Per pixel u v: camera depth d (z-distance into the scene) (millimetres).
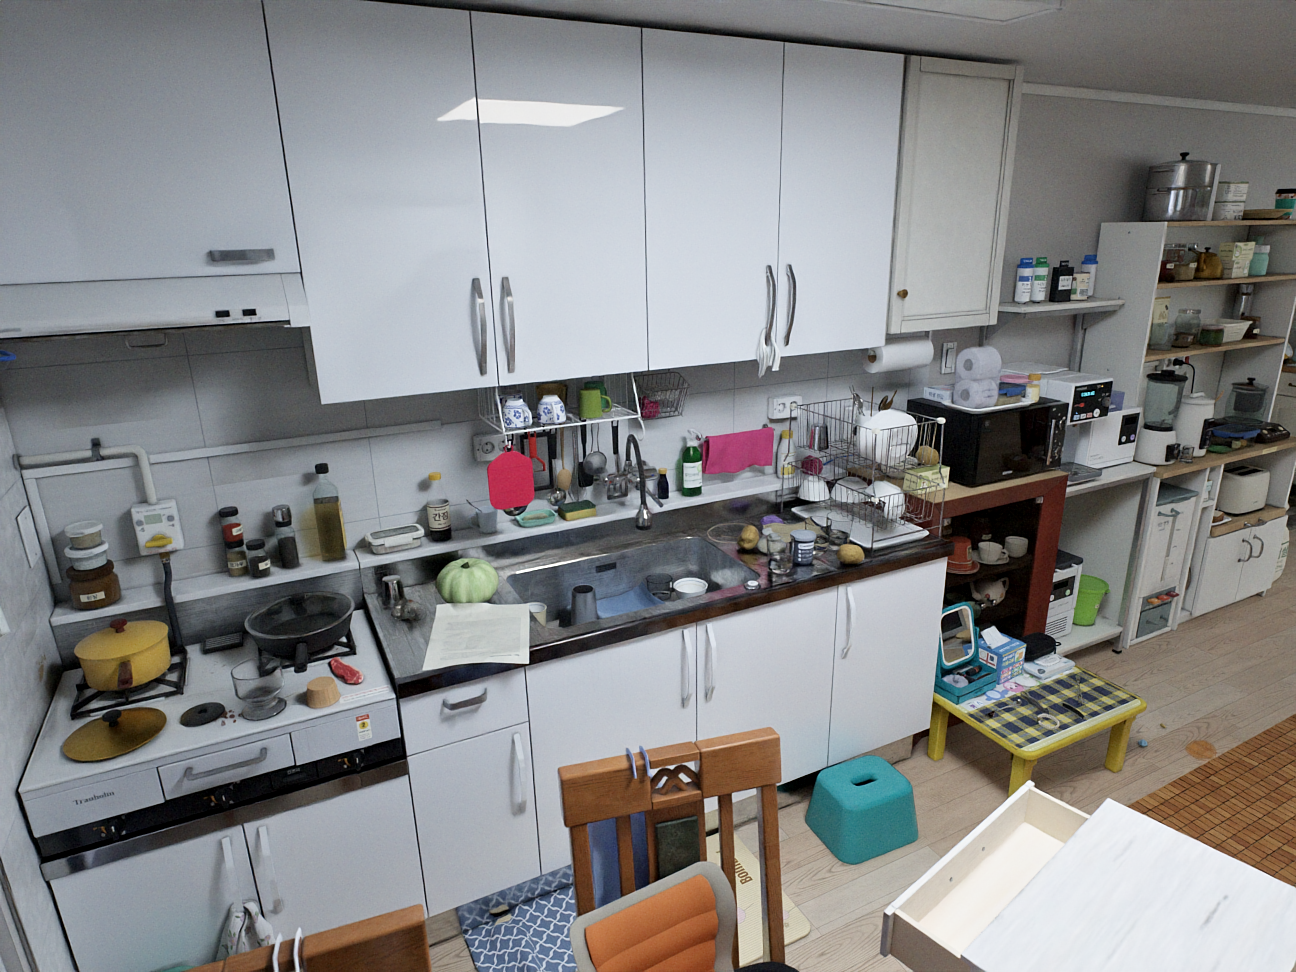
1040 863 1457
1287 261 3659
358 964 1032
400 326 1901
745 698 2297
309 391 2120
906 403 3104
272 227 1726
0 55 1454
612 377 2508
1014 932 1180
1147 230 3155
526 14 1899
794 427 2887
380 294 1862
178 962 1740
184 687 1828
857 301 2497
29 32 1464
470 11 1789
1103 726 2539
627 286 2136
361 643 2013
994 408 2644
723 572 2506
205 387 2007
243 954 1015
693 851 1425
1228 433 3531
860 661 2476
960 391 2686
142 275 1643
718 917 1393
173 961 1734
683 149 2103
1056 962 1130
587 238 2051
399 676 1808
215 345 1992
